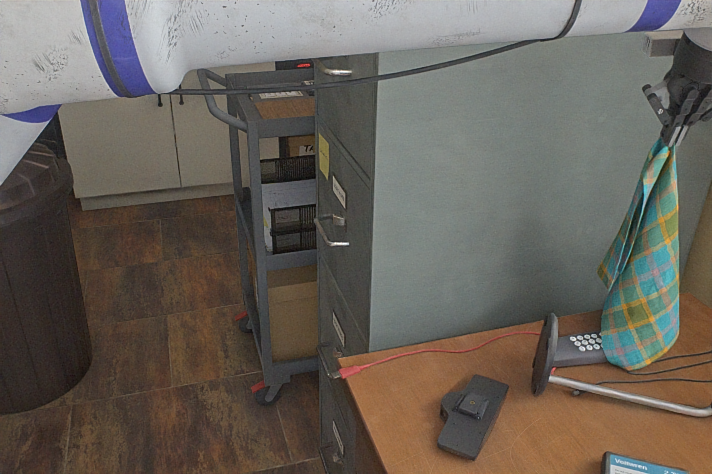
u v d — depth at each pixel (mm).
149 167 2952
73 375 1937
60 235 1774
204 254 2687
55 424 1812
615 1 440
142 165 2937
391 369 940
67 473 1658
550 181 1053
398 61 877
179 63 435
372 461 906
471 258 1079
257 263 1627
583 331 1029
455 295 1107
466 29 444
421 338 1130
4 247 1609
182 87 2828
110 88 429
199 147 2979
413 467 778
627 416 859
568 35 473
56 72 406
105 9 386
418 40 450
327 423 1576
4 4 378
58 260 1769
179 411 1873
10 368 1766
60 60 400
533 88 961
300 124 1490
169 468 1685
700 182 1159
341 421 1410
